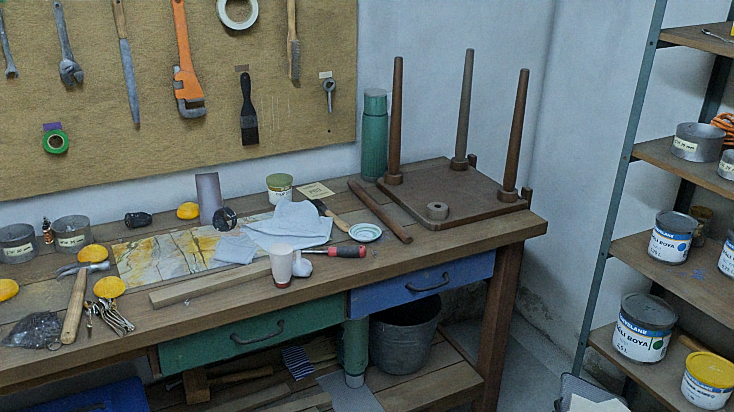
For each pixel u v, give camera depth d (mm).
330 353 2277
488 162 2500
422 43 2120
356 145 2172
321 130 2039
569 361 2620
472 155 2236
